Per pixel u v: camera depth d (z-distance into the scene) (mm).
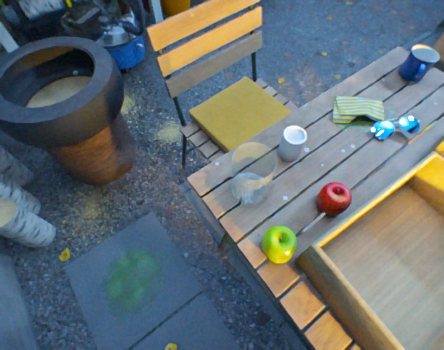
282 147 691
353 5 2485
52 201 1452
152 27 825
